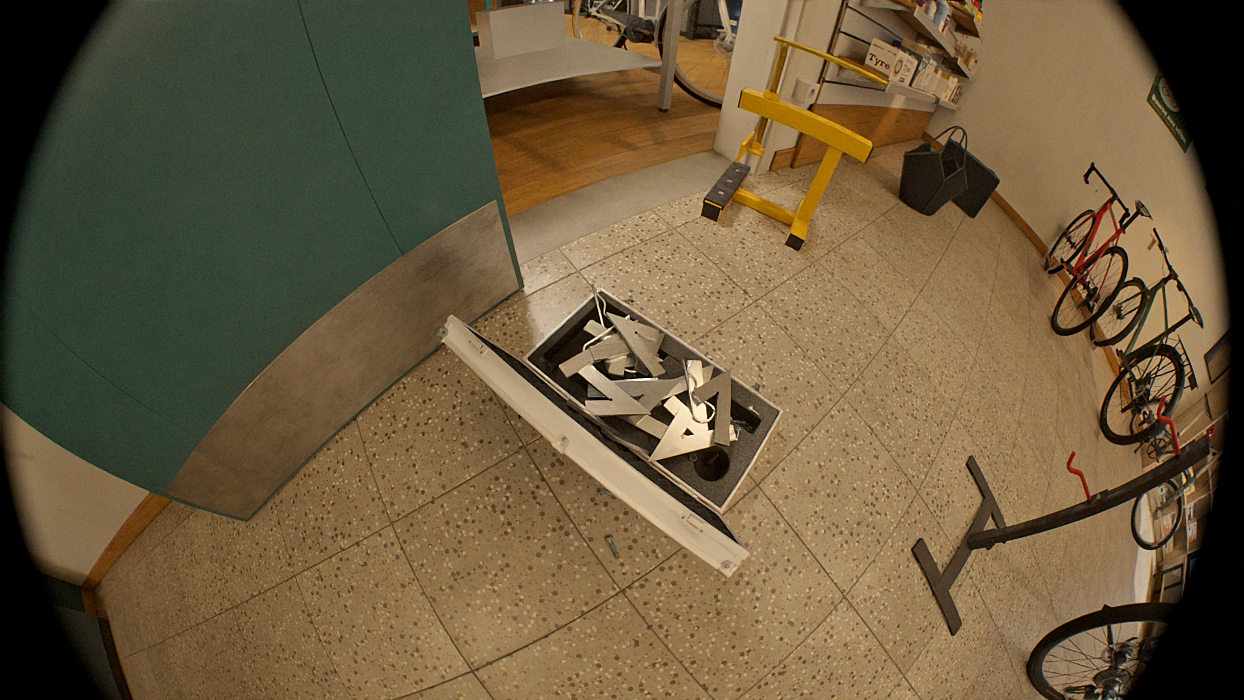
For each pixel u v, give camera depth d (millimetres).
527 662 409
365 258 429
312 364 447
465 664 395
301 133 242
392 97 301
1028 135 954
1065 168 768
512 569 491
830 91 858
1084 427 569
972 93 1204
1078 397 651
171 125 94
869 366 703
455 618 437
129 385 150
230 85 130
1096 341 785
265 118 192
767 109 696
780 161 1089
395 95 302
